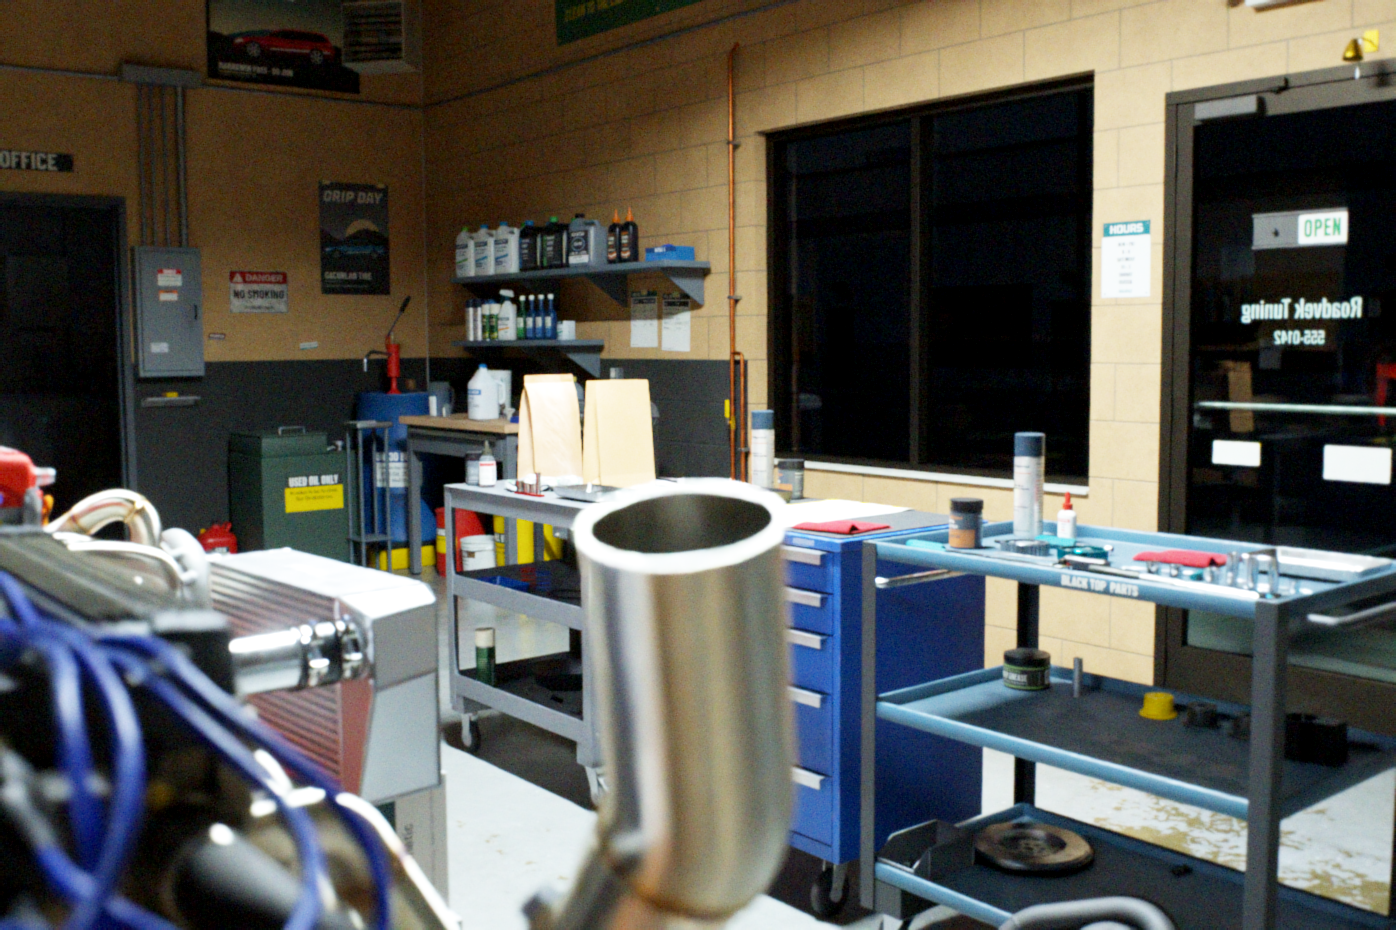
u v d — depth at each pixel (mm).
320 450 7608
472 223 8104
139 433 7547
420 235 8557
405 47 7552
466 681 4247
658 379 6769
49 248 11929
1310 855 3379
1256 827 2163
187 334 7574
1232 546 2747
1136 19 4562
